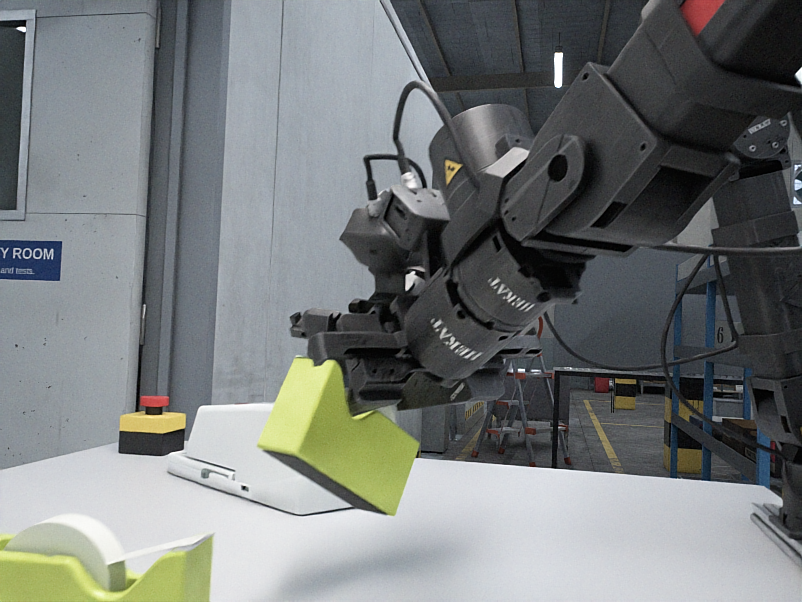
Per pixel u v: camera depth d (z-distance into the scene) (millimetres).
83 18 2006
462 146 418
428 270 488
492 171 401
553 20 11176
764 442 2626
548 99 14885
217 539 699
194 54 1994
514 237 411
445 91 13204
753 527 842
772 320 717
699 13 319
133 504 819
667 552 724
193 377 1958
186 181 1984
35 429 1985
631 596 595
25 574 413
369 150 3784
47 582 412
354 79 3469
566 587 608
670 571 665
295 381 576
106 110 1980
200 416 946
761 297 720
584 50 12320
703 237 6614
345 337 462
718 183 363
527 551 704
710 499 981
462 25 11409
